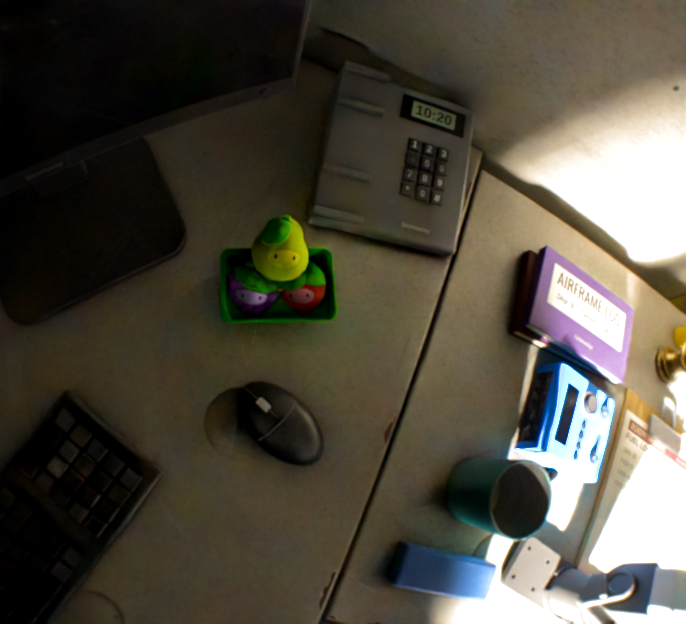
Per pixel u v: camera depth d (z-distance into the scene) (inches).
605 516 19.77
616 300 21.95
